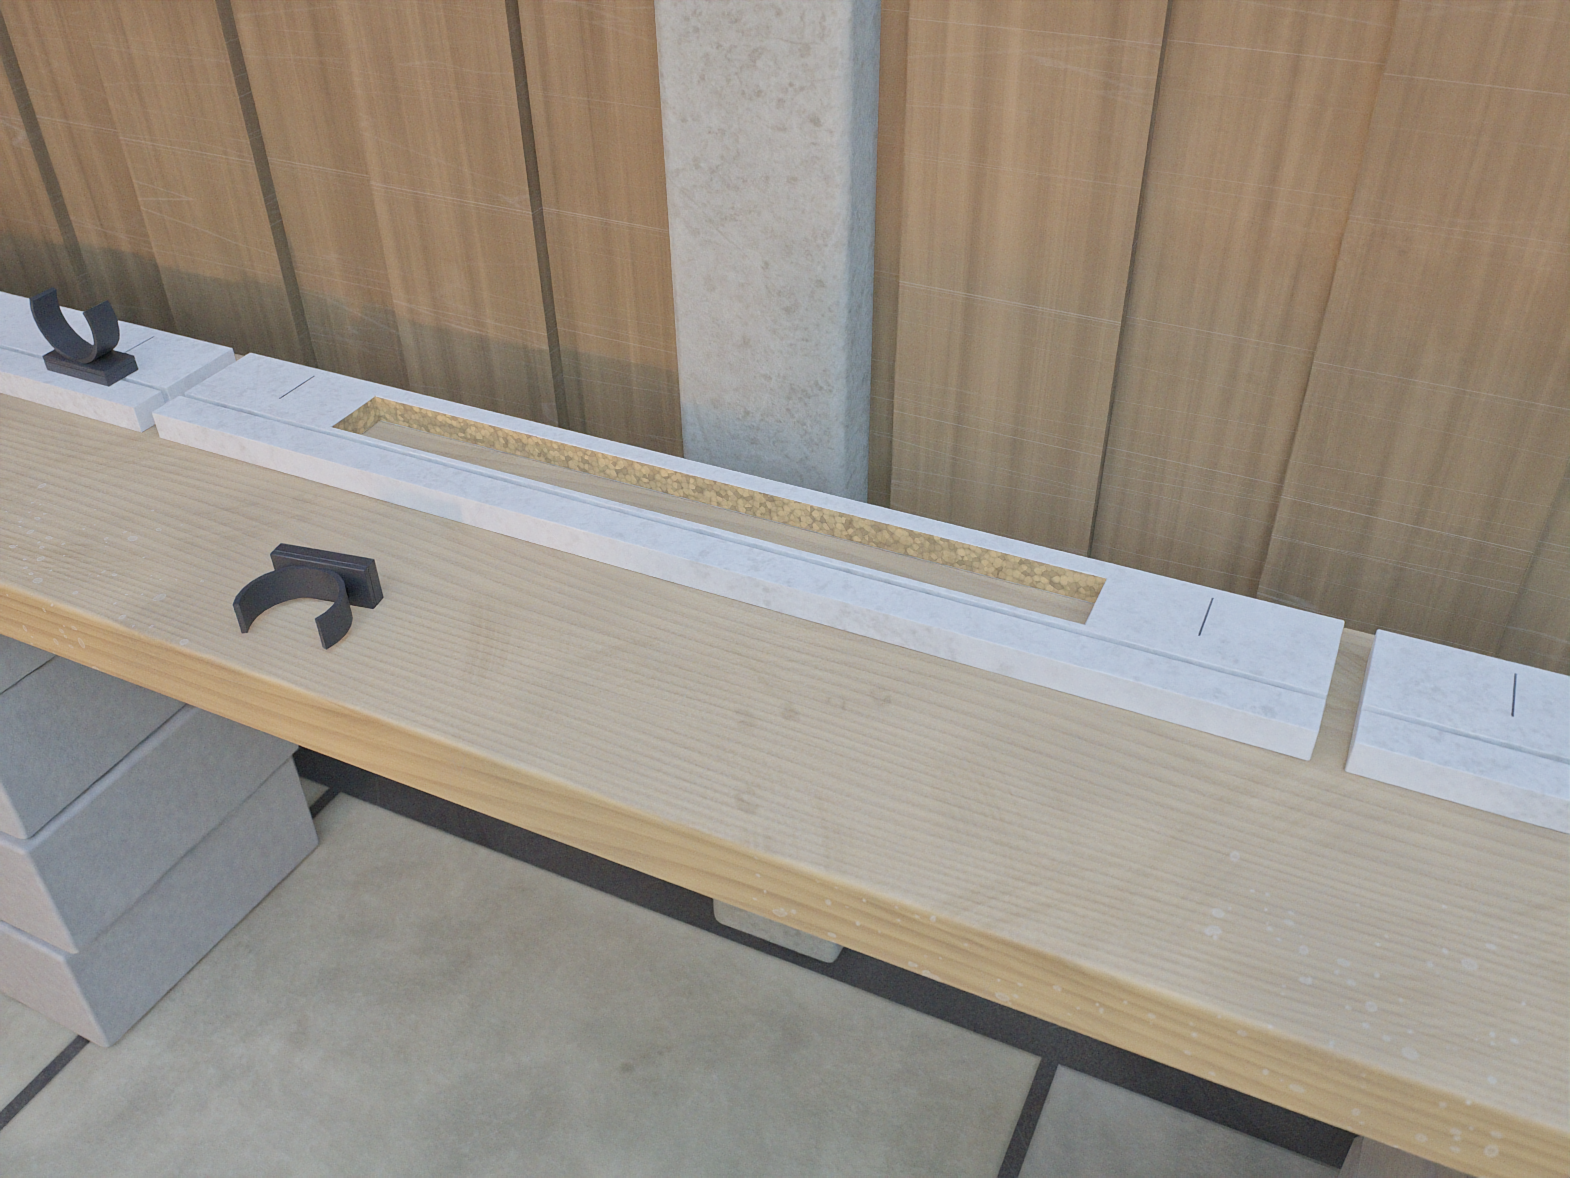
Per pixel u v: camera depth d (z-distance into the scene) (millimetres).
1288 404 643
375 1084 916
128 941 925
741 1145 878
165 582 632
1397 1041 430
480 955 1001
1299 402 640
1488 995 443
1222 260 619
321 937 1015
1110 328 649
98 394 744
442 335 840
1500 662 551
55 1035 949
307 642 596
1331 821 505
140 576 636
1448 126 539
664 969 989
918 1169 864
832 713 555
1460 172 546
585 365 819
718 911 1008
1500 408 591
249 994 975
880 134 656
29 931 887
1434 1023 435
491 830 1101
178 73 814
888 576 602
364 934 1017
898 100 643
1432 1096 419
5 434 742
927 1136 882
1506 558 627
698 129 654
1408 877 483
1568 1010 438
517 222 767
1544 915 469
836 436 721
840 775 527
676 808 514
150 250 930
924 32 608
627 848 531
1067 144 609
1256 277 616
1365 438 625
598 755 538
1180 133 596
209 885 983
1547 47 510
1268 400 646
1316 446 637
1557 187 534
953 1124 889
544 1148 878
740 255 683
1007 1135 882
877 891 483
